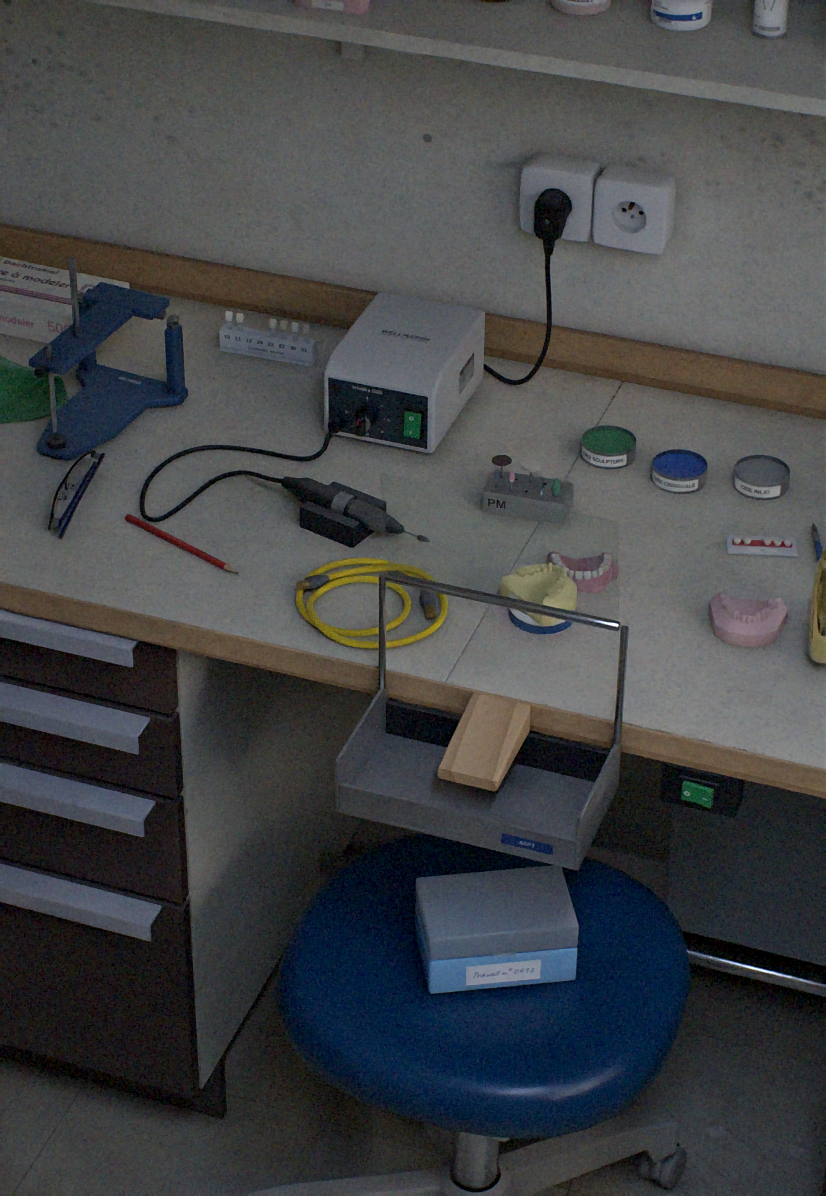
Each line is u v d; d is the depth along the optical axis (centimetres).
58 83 306.5
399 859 278.2
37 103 309.1
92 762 279.3
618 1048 255.5
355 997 261.4
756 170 281.3
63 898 288.6
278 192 304.1
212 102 300.5
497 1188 283.0
